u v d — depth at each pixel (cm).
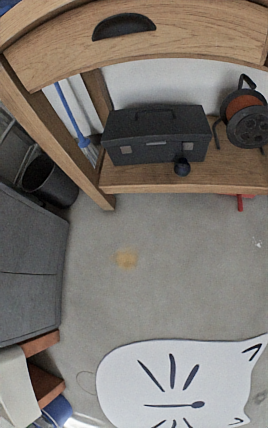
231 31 10.7
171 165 63.1
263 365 46.6
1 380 16.3
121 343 62.0
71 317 68.1
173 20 10.8
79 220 86.6
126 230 81.6
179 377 51.8
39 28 8.2
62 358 58.9
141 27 11.4
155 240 78.3
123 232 81.4
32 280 52.7
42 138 33.3
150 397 47.6
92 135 96.7
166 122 50.7
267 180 56.5
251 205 78.7
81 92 64.0
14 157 76.4
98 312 68.5
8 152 70.4
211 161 62.0
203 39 13.4
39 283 56.8
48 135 32.7
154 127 50.3
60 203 81.9
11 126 57.3
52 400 37.7
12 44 8.5
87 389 50.6
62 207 87.2
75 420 36.7
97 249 79.8
